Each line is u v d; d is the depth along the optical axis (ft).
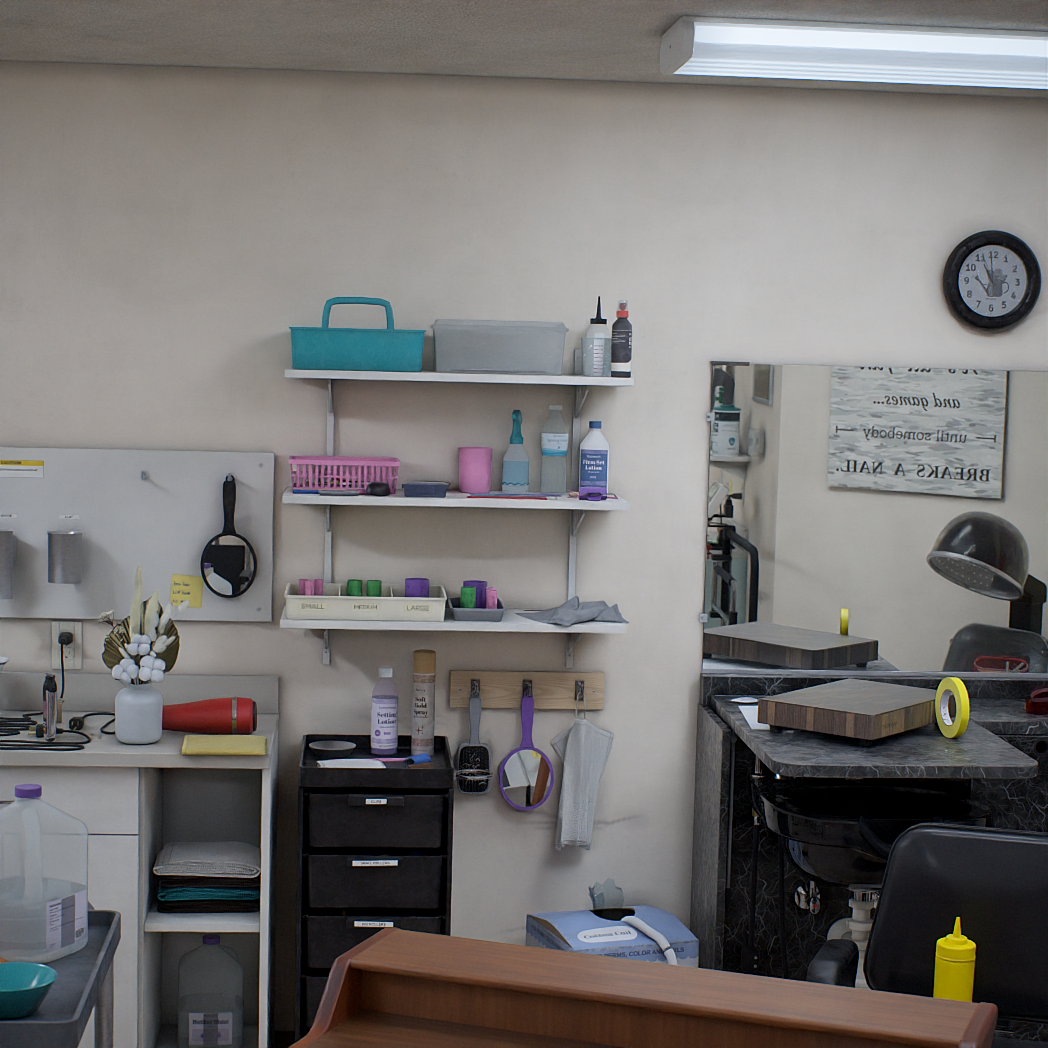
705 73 13.673
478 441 16.433
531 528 16.524
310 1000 15.262
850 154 16.464
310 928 15.214
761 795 15.007
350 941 15.247
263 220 16.158
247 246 16.166
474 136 16.227
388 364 15.560
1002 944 13.220
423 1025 10.307
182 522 16.257
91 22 13.773
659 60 14.977
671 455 16.560
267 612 16.368
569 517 16.540
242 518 16.290
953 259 16.468
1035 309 16.685
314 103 16.111
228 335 16.213
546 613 16.115
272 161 16.125
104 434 16.205
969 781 15.821
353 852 16.408
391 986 10.475
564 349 16.423
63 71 15.944
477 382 16.393
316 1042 10.014
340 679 16.510
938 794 15.324
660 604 16.656
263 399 16.276
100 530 16.213
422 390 16.365
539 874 16.768
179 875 15.402
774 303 16.519
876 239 16.538
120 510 16.212
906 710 14.867
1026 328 16.693
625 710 16.707
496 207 16.287
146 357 16.179
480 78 16.192
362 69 15.930
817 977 12.574
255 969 16.637
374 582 16.193
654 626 16.667
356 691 16.528
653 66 15.315
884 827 14.271
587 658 16.648
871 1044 9.658
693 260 16.441
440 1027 10.284
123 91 15.992
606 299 16.414
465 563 16.507
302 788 15.126
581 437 16.493
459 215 16.270
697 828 16.615
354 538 16.423
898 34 12.927
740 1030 9.869
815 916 15.956
